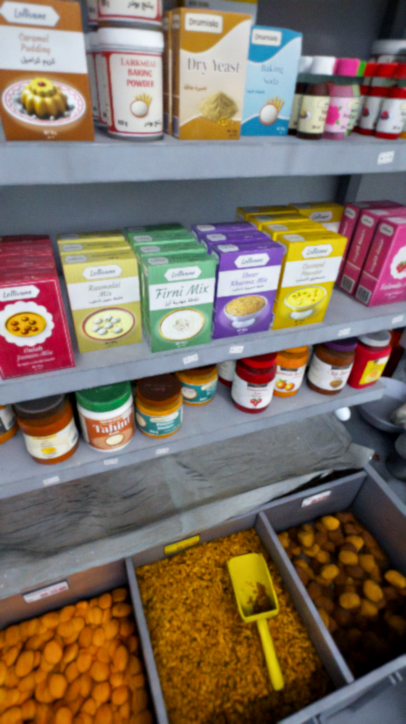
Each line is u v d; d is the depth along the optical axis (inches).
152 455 25.76
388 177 33.84
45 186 24.83
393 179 34.15
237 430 27.52
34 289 16.43
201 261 18.57
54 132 13.41
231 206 30.22
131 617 28.61
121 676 25.38
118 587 30.31
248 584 28.55
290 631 26.45
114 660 25.63
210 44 13.65
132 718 23.94
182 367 21.86
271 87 16.13
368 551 33.82
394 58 22.48
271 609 27.19
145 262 18.15
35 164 13.47
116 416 22.77
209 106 14.81
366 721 27.48
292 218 23.48
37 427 21.48
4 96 12.39
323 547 33.96
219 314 21.20
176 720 22.54
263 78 15.81
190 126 15.00
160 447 25.55
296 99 17.06
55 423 21.83
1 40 11.60
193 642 26.16
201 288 19.45
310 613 25.57
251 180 29.52
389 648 27.87
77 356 20.33
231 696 23.90
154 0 12.37
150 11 12.42
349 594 29.54
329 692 23.95
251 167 16.28
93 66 15.29
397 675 23.11
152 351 20.80
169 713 22.91
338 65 16.09
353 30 25.78
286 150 16.38
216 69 14.17
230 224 22.63
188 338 21.13
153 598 27.57
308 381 30.62
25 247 18.88
